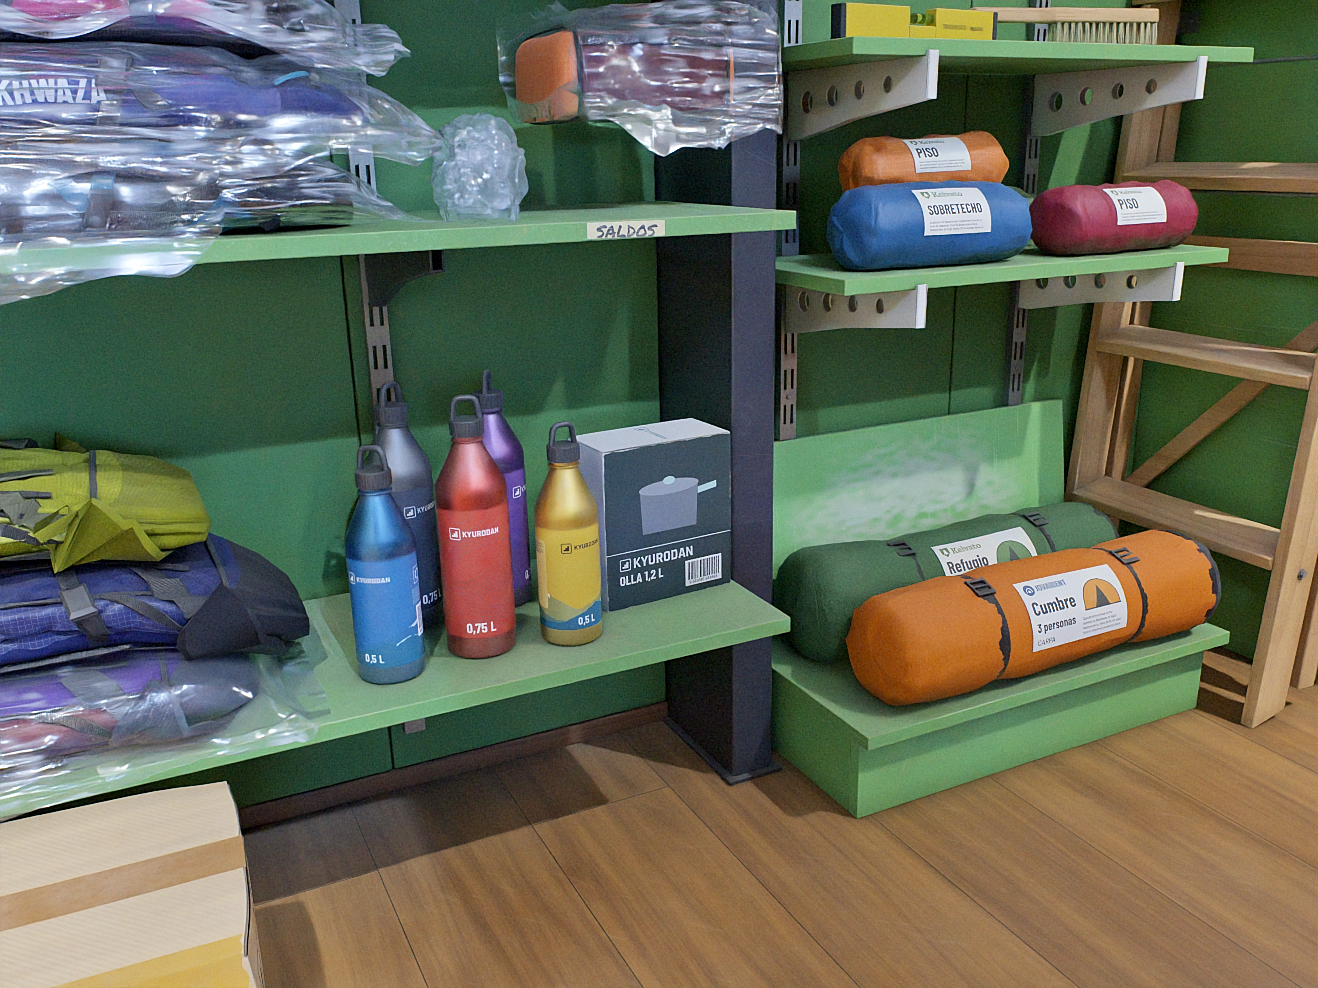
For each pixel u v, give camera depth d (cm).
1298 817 138.7
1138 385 186.0
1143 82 147.3
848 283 125.3
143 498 101.9
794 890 127.0
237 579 107.6
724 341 133.6
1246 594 179.6
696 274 137.4
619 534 127.4
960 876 128.8
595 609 120.8
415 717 109.4
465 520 113.3
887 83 130.2
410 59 125.8
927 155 137.0
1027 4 161.5
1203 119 173.9
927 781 144.1
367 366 132.3
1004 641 139.2
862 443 165.6
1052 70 153.5
